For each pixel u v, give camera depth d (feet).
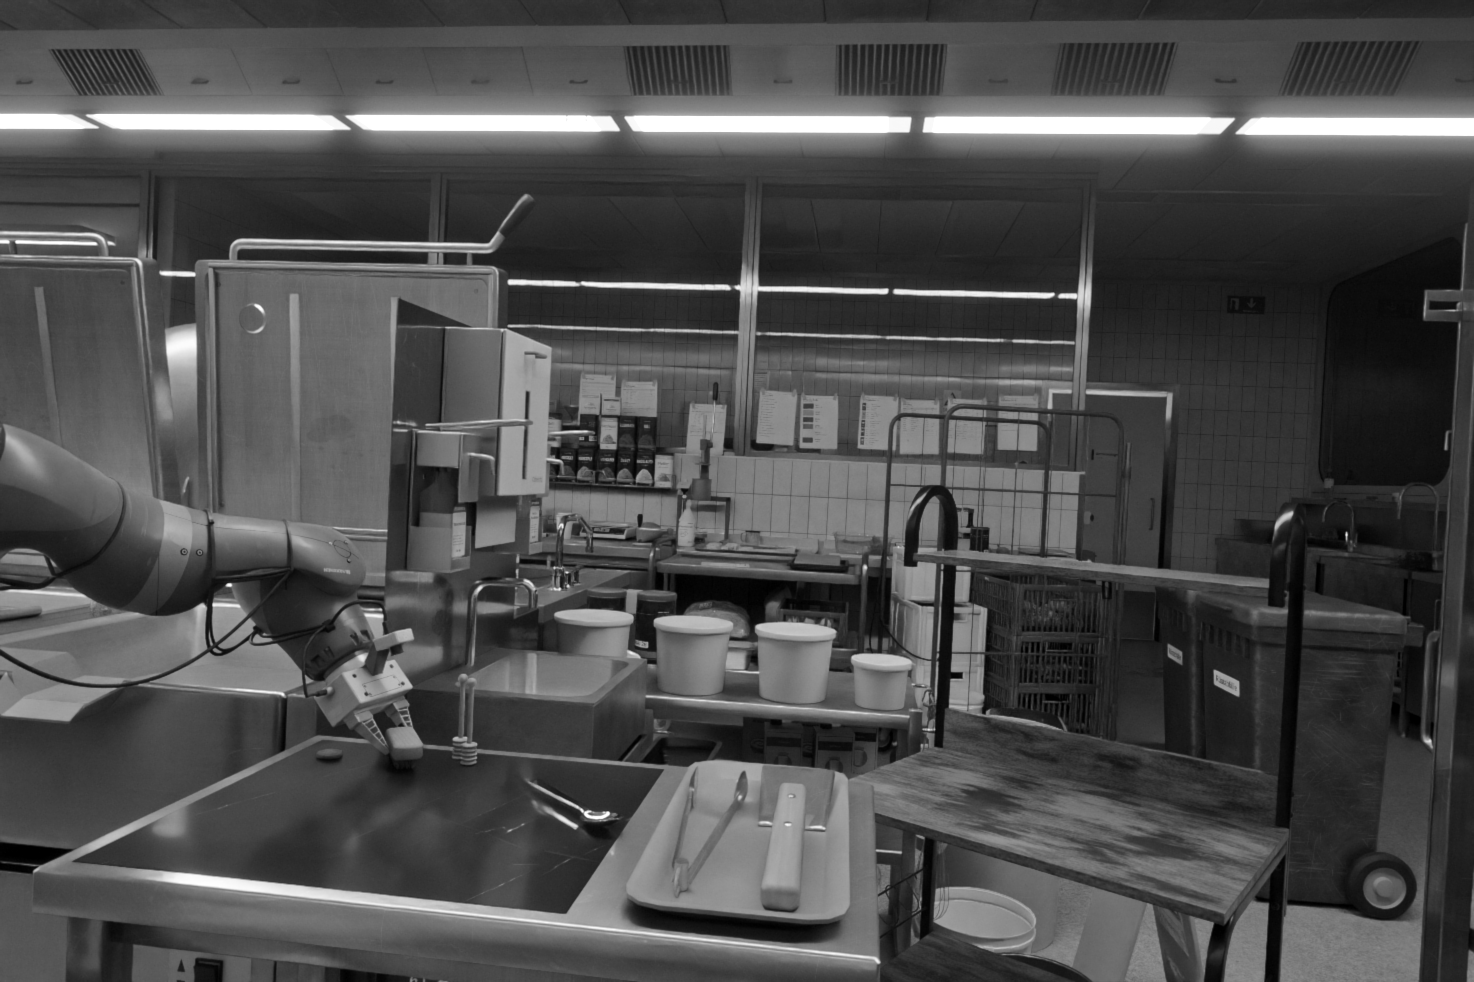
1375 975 8.667
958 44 14.761
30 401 7.645
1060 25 14.358
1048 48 14.650
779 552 15.824
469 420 5.875
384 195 22.336
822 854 3.369
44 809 4.904
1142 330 27.301
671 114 16.263
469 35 15.542
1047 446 15.480
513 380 5.991
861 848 3.467
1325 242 22.459
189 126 18.086
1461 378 2.925
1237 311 26.973
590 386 18.926
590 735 5.530
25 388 7.629
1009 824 4.841
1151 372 27.289
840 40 14.910
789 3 14.173
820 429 18.383
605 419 18.215
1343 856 9.970
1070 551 17.509
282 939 2.882
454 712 5.629
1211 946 3.996
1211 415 27.097
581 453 18.290
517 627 7.476
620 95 16.050
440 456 5.522
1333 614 9.824
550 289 29.402
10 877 4.931
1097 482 27.547
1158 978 8.426
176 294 20.495
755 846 3.412
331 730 4.864
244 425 7.582
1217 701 10.886
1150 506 27.376
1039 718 10.545
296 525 4.211
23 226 22.821
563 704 5.548
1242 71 14.578
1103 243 23.526
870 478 17.936
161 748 4.821
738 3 14.251
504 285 7.309
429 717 5.648
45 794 4.902
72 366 7.538
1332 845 9.972
